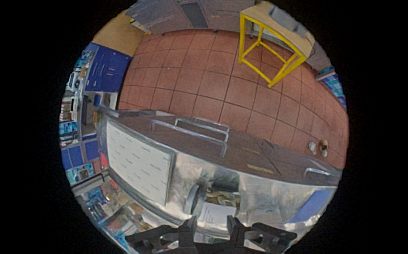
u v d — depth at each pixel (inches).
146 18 22.68
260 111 40.41
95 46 18.57
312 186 6.20
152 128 13.42
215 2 14.93
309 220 5.83
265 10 8.34
